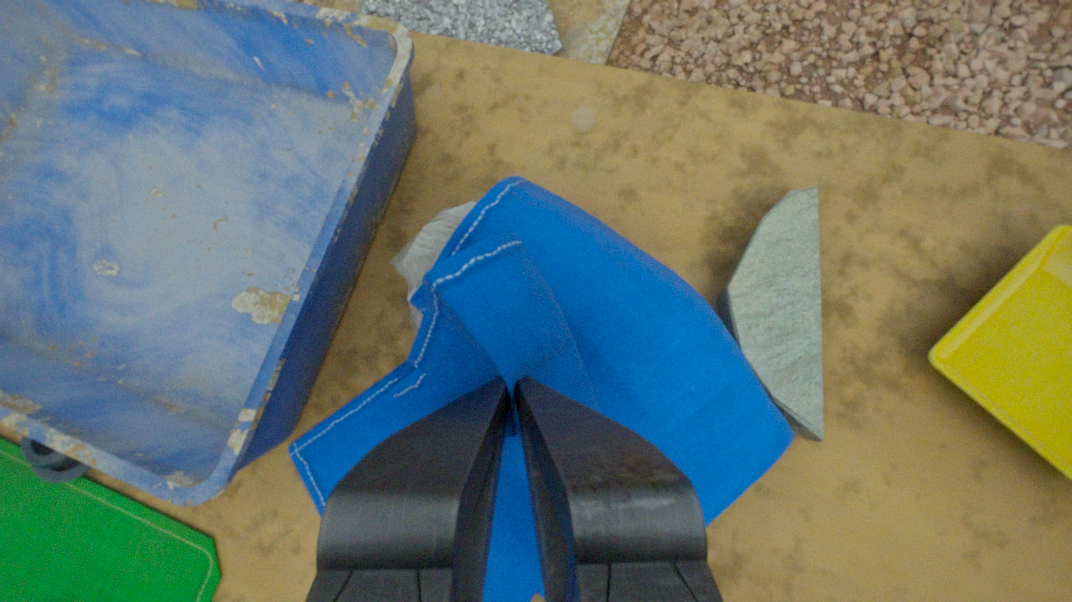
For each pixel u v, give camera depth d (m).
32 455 0.236
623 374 0.189
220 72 0.296
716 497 0.189
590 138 0.259
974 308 0.194
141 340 0.263
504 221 0.176
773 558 0.200
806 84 0.811
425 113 0.278
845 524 0.199
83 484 0.248
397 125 0.237
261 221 0.271
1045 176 0.222
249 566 0.229
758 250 0.210
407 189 0.267
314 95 0.282
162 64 0.307
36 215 0.295
